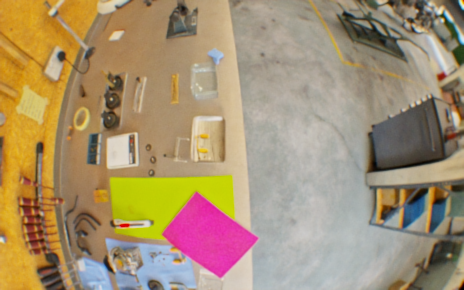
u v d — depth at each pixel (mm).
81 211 529
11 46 173
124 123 601
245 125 1525
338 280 1171
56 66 466
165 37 682
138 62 657
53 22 377
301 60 1669
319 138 1492
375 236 1249
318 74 1634
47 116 478
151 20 717
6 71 199
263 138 1500
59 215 497
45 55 400
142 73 644
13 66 230
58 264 356
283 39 1731
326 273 1208
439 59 2043
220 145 577
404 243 1158
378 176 1196
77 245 477
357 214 1326
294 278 1223
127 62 661
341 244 1270
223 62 644
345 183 1399
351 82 1621
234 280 481
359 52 1732
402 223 836
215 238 512
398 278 1012
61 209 521
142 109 610
